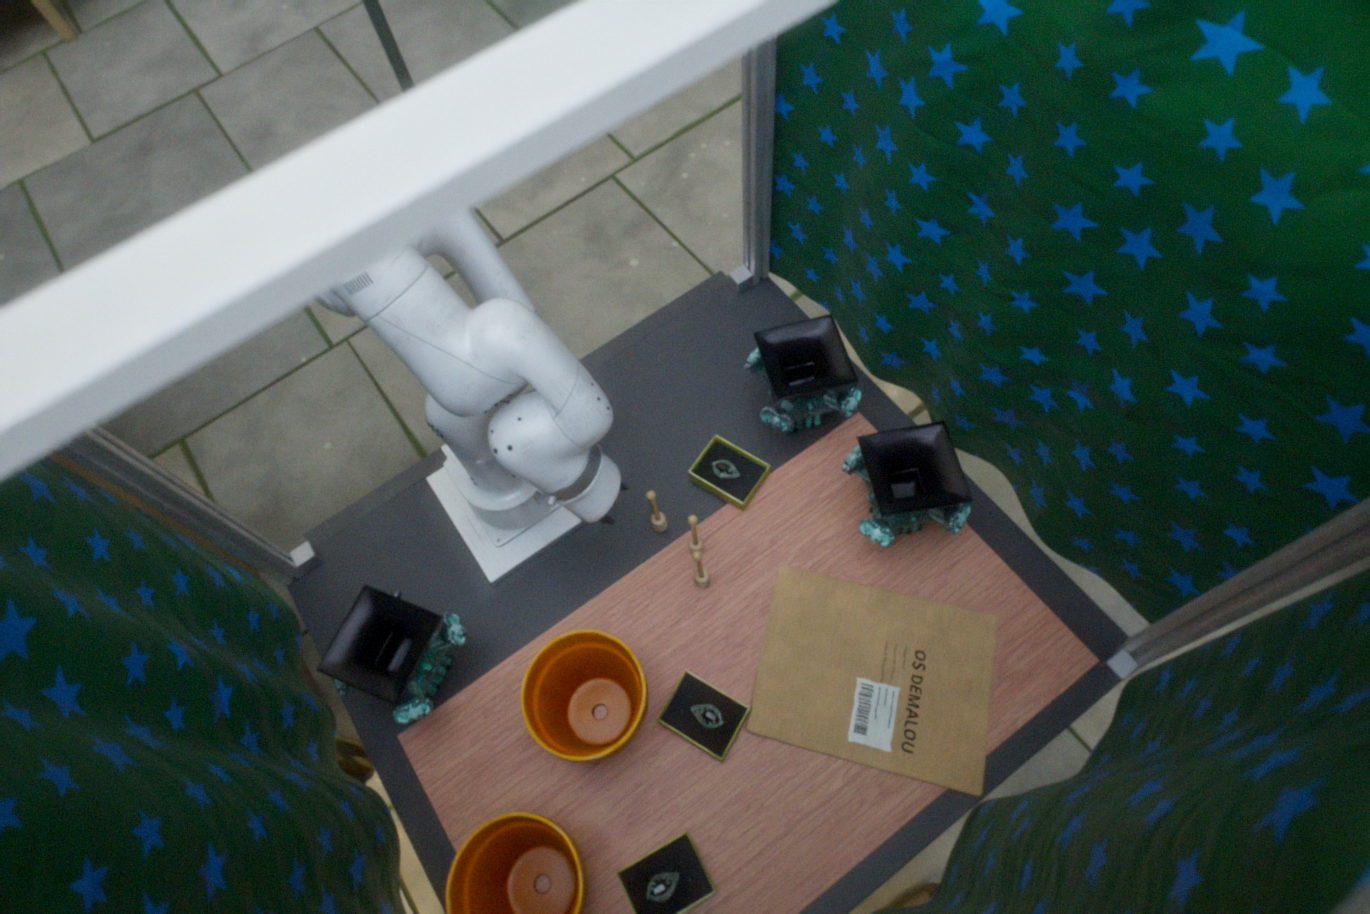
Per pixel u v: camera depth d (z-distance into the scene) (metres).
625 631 1.057
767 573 1.074
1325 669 0.554
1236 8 0.527
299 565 1.115
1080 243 0.743
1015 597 1.031
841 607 1.041
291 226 0.211
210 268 0.207
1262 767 0.413
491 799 0.980
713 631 1.046
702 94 2.515
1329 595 0.629
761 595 1.062
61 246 2.476
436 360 0.727
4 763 0.487
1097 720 1.618
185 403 2.170
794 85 0.972
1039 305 0.832
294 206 0.214
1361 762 0.336
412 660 0.917
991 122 0.755
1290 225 0.564
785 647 1.025
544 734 0.913
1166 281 0.692
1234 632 0.762
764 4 0.238
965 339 0.967
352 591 1.118
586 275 2.240
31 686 0.582
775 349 1.070
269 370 2.193
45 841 0.476
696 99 2.507
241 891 0.644
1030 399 0.956
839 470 1.131
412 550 1.138
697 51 0.236
